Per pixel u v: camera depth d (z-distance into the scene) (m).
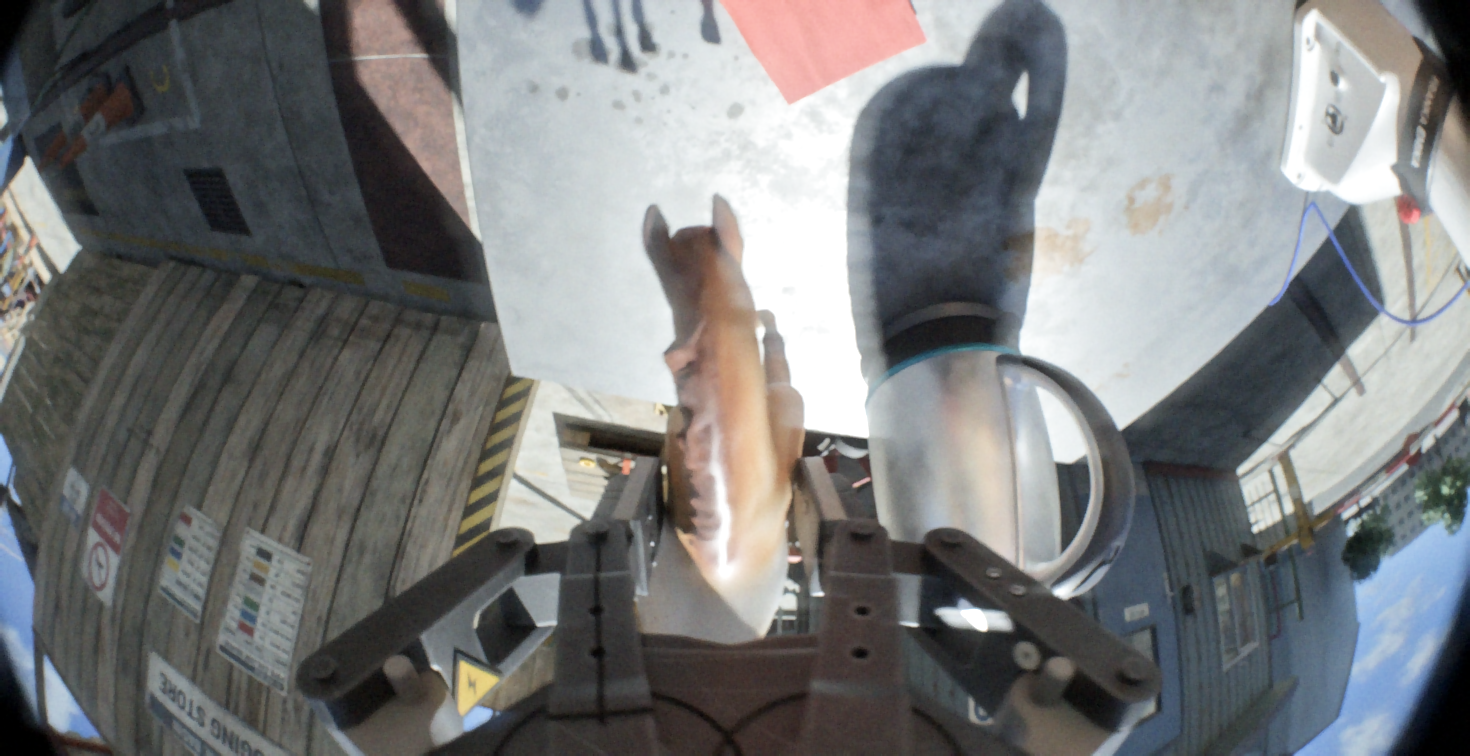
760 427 0.099
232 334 1.388
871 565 0.082
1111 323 0.362
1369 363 1.304
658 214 0.083
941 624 0.085
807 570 0.112
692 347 0.085
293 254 1.516
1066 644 0.053
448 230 1.425
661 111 0.259
